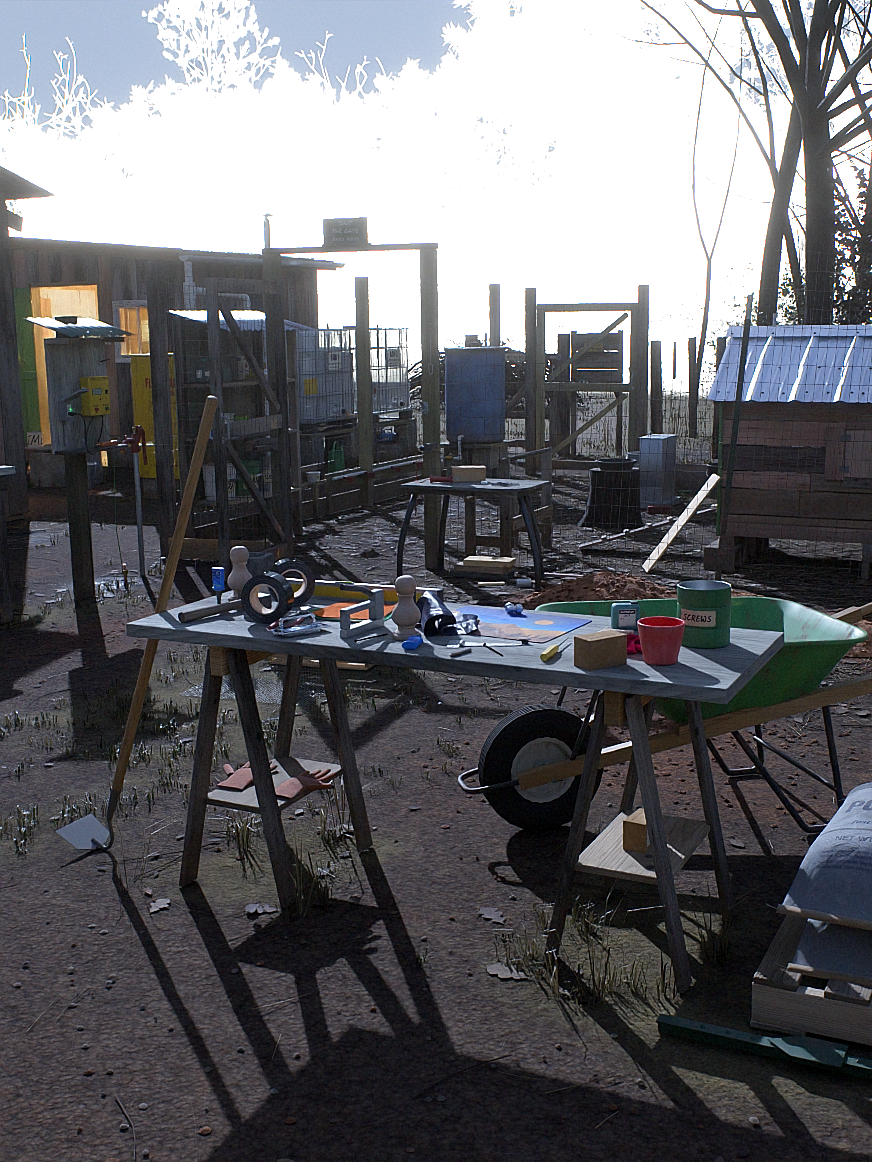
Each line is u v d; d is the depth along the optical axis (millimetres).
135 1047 2877
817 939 2952
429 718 5255
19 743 5019
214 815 4246
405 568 8506
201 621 3567
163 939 3385
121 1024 2972
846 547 9040
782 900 3560
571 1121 2586
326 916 3504
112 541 9769
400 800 4356
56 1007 3052
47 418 15536
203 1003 3075
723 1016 2970
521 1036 2899
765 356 8157
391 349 15661
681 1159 2464
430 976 3171
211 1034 2927
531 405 13538
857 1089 2680
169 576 3662
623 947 3305
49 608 7445
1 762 4798
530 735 3994
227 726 5191
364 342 11158
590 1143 2516
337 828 4082
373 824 4147
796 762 4247
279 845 3554
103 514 11206
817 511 7994
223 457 7758
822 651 3875
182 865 3681
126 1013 3021
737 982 3124
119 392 14840
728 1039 2834
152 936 3402
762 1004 2897
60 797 4433
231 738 5041
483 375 12299
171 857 3915
